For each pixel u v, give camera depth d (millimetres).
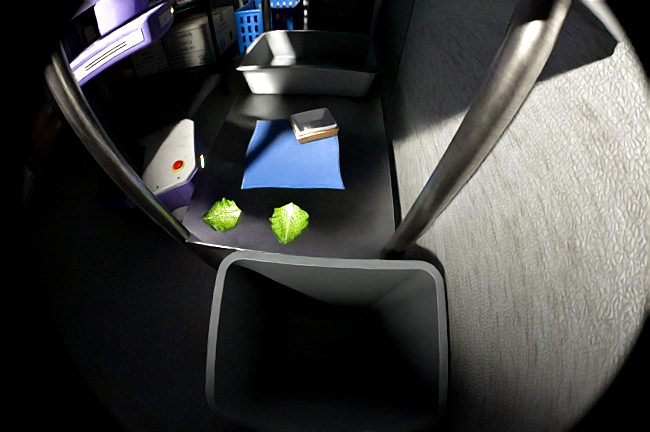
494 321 229
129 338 522
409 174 632
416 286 389
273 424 206
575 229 135
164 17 329
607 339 69
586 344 89
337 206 572
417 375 316
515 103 152
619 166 87
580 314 108
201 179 577
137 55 929
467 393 229
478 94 176
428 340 313
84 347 405
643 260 56
